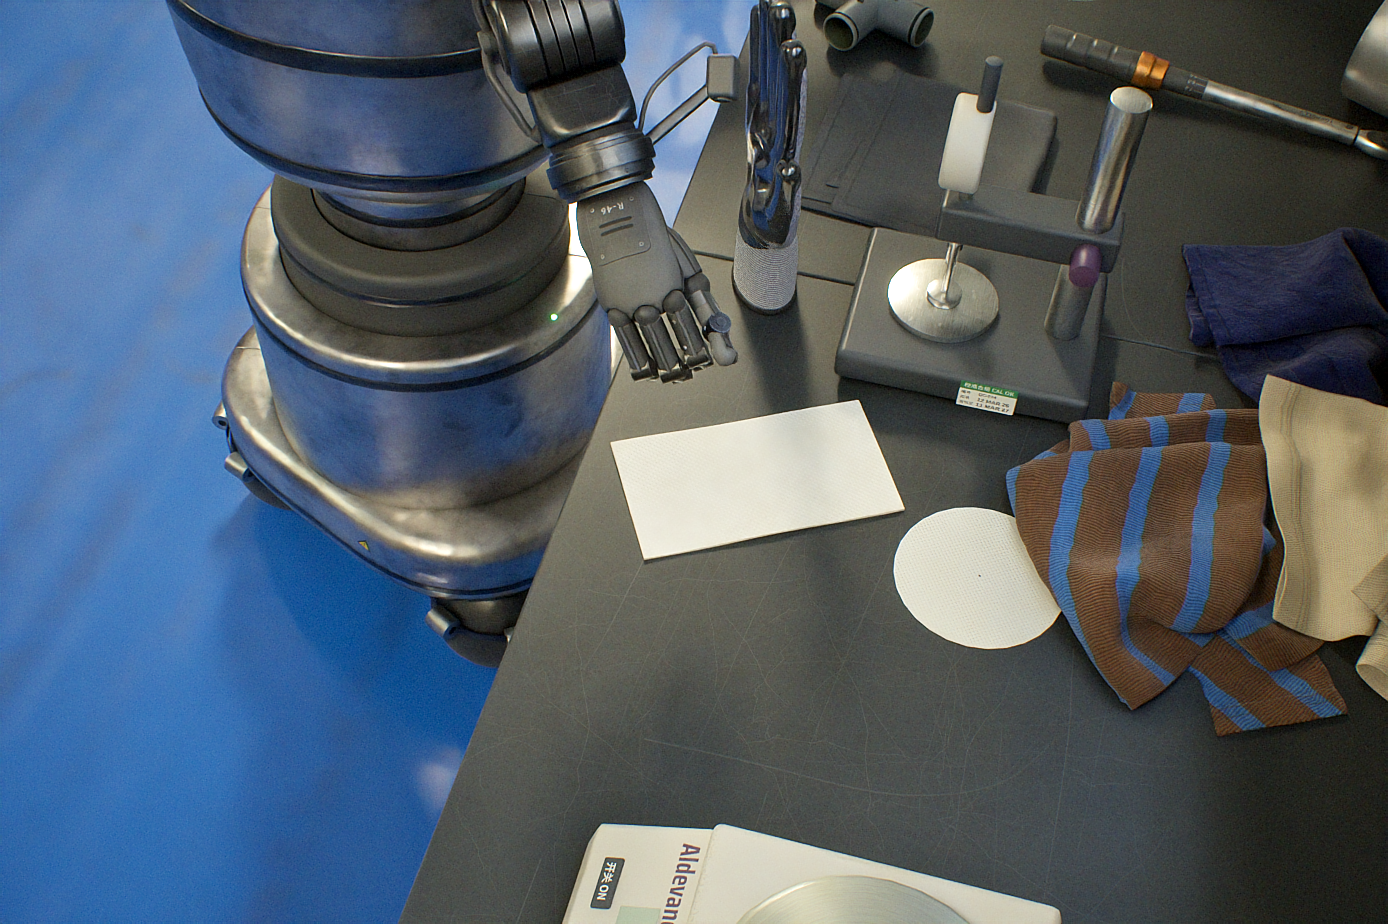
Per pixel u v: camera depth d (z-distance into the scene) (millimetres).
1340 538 1080
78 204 2477
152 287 2376
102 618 2022
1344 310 1177
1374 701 1023
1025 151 1321
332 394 1695
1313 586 1061
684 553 1071
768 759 979
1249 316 1192
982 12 1454
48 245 2420
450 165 1458
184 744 1919
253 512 2132
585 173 950
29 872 1814
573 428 1834
